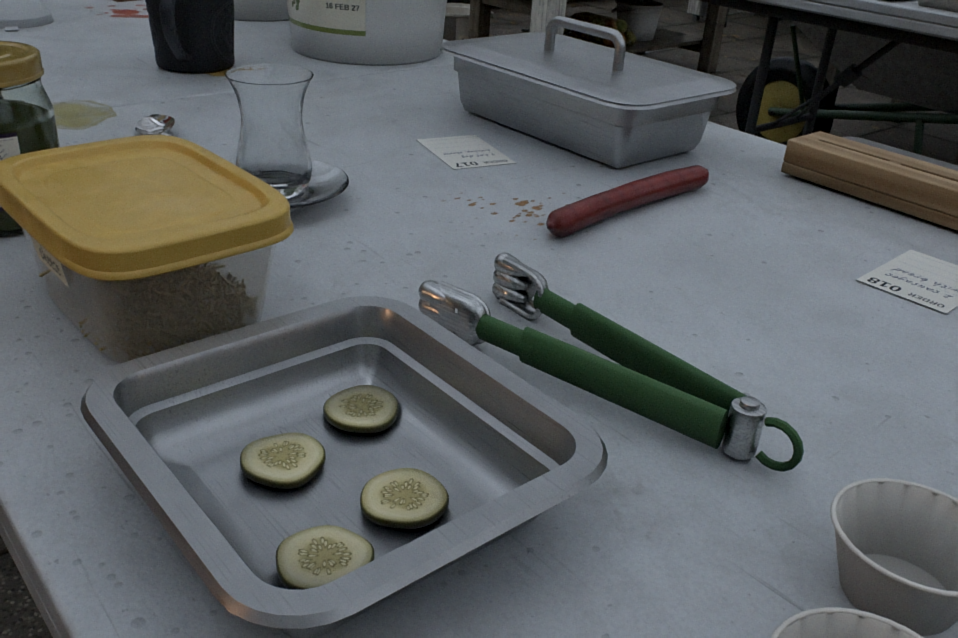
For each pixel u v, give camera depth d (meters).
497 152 0.798
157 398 0.388
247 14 1.262
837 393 0.471
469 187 0.716
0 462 0.382
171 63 0.980
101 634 0.305
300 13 1.067
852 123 3.820
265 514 0.362
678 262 0.609
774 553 0.360
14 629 1.213
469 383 0.401
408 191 0.700
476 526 0.305
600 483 0.393
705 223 0.676
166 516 0.301
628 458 0.410
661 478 0.398
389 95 0.953
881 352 0.513
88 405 0.355
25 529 0.348
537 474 0.371
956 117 2.566
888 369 0.496
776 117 3.160
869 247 0.652
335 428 0.416
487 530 0.304
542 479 0.330
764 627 0.325
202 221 0.446
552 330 0.514
